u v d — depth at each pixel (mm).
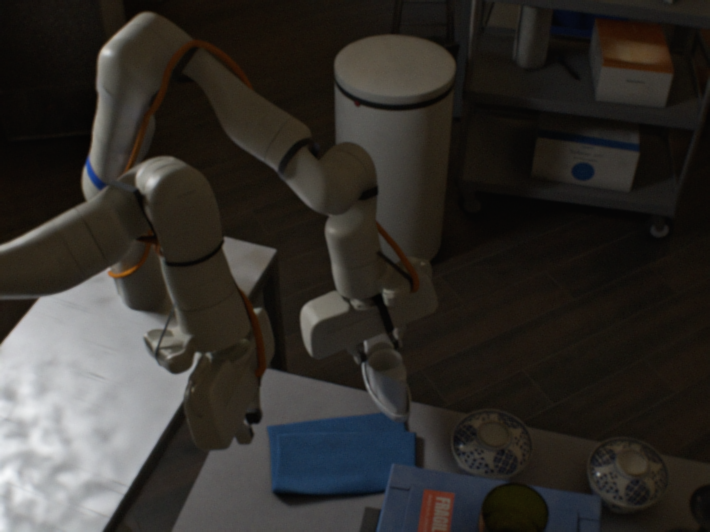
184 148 3299
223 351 953
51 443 1433
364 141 2440
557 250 2865
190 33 3981
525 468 1262
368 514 1048
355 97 2360
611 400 2401
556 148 2808
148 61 1086
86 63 3131
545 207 3031
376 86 2330
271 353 1047
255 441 1302
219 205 3044
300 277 2775
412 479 1066
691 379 2451
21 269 799
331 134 3360
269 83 3641
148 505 2158
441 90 2354
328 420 1326
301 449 1285
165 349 896
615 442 1213
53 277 808
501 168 2950
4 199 3080
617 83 2580
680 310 2657
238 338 921
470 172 2933
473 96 2640
